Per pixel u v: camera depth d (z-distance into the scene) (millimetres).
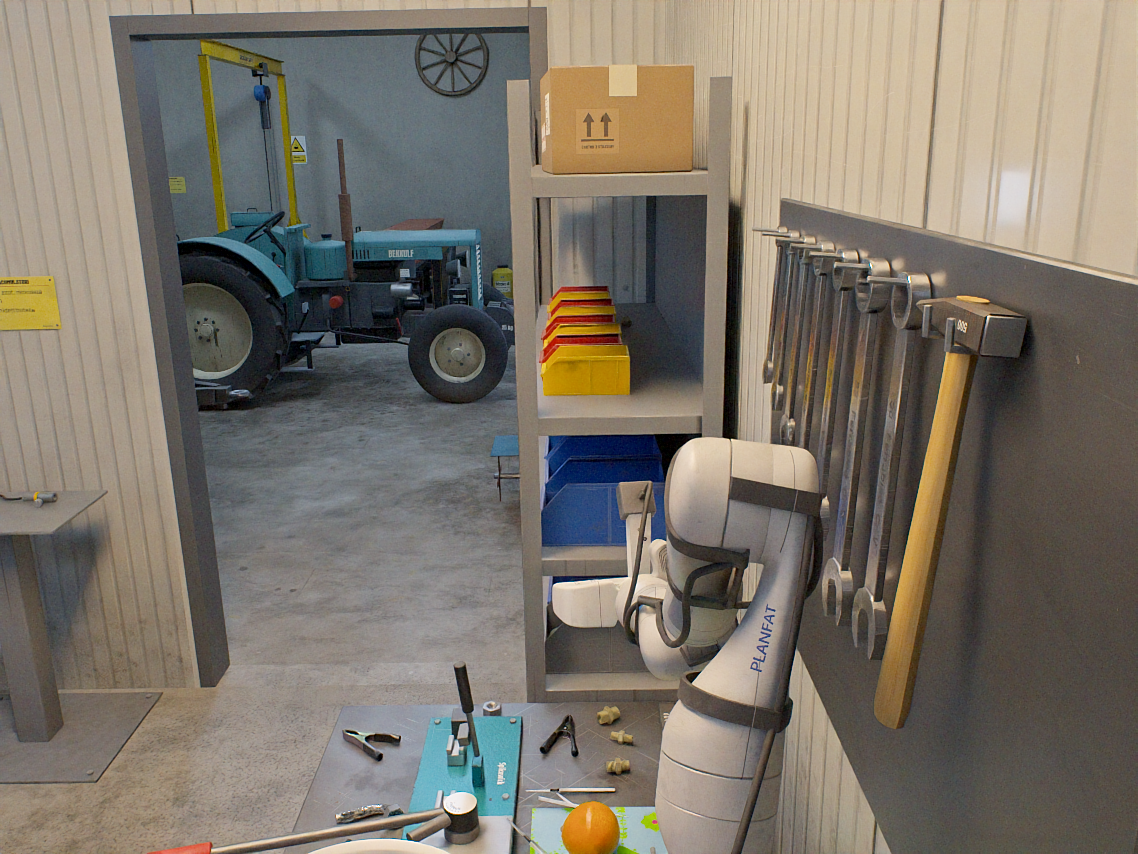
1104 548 506
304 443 6339
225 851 1268
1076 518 534
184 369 3219
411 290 7498
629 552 1181
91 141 2941
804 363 1153
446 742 1596
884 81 884
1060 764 556
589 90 1649
